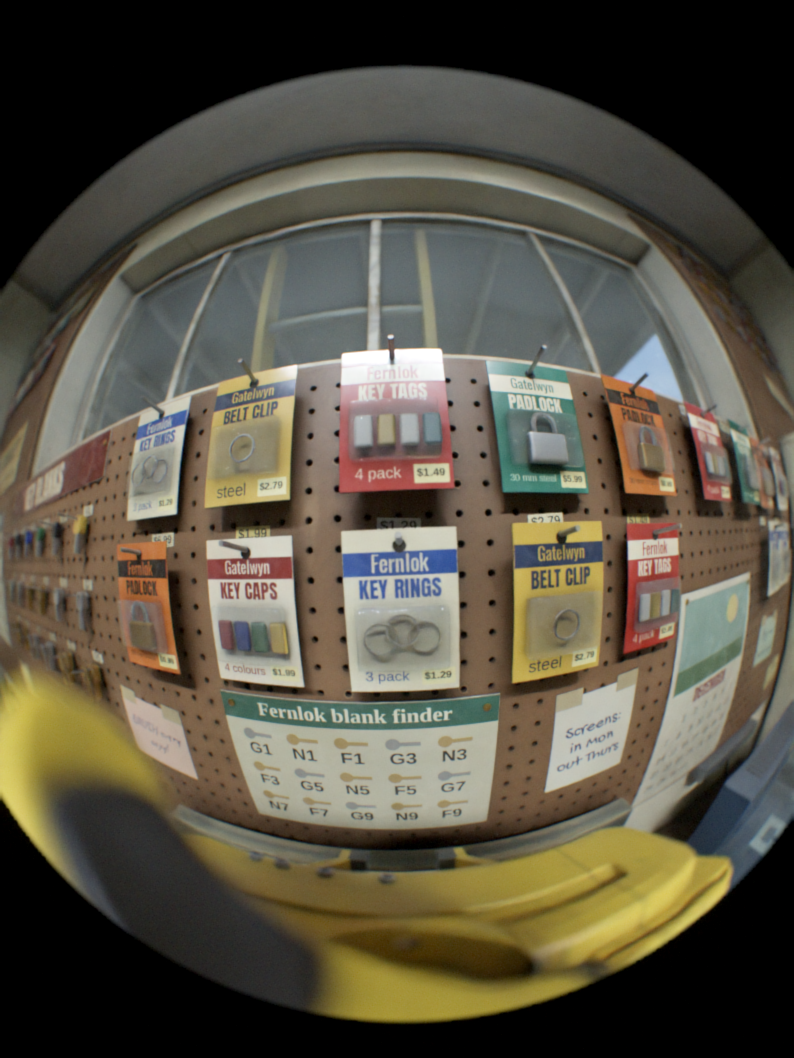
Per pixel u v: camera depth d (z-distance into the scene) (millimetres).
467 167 307
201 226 309
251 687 239
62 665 201
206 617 241
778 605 241
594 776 234
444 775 232
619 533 246
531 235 422
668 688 238
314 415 249
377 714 235
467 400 250
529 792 234
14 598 237
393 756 233
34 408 257
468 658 241
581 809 231
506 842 198
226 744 235
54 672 233
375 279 409
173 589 242
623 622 242
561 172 291
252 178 313
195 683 238
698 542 246
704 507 247
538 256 430
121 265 300
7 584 238
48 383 260
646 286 417
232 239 403
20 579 239
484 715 235
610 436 250
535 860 61
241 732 233
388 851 203
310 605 242
